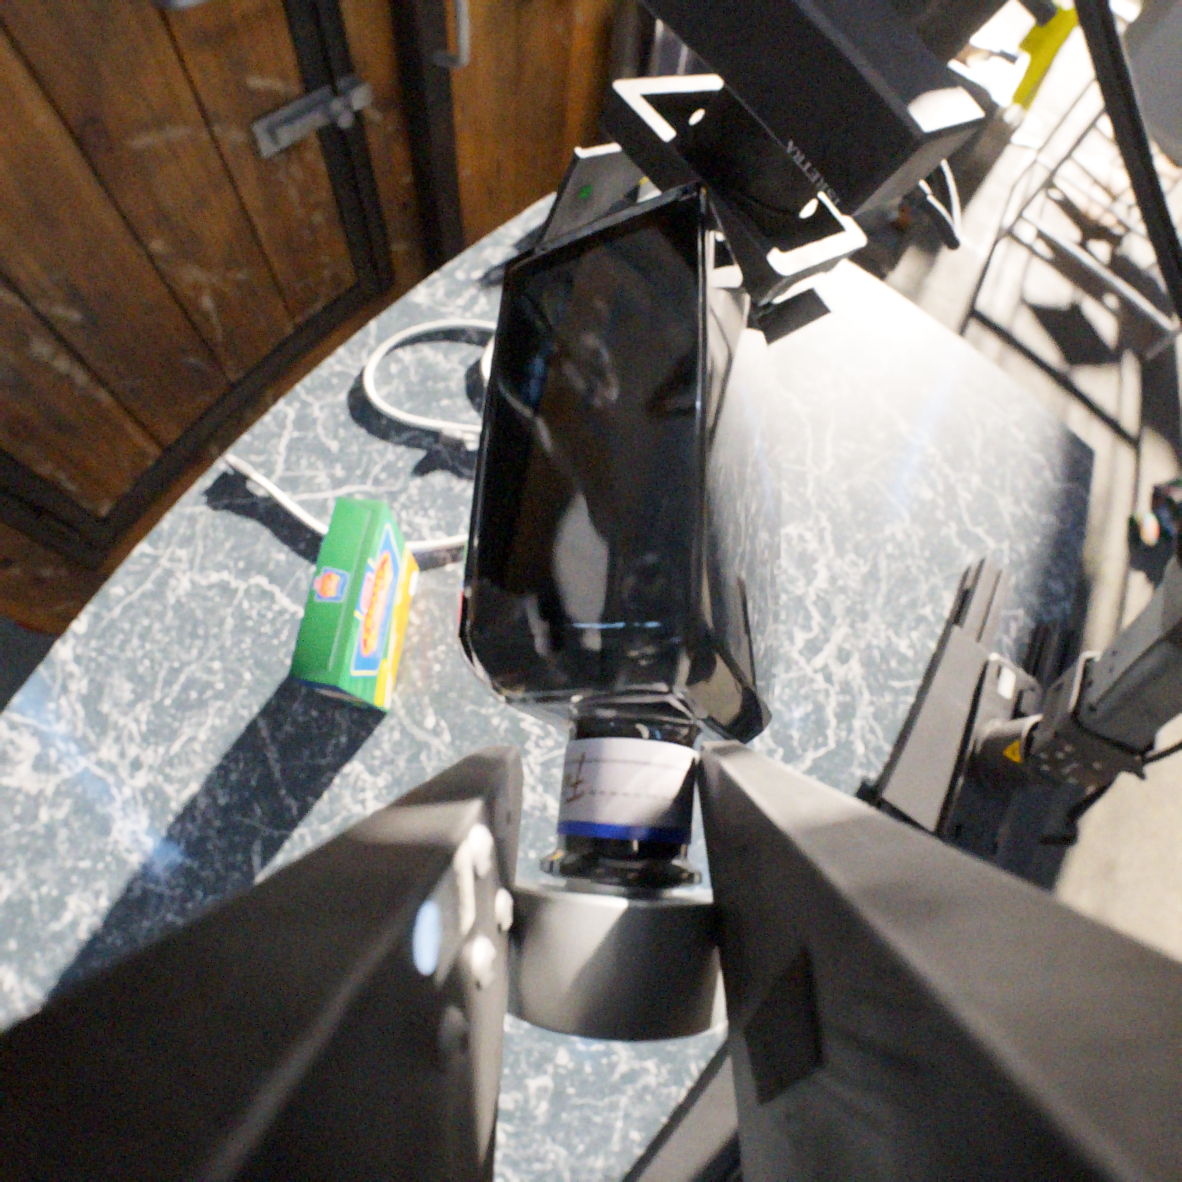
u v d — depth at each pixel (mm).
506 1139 336
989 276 2042
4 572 502
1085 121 3407
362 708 443
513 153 773
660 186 178
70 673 417
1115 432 1806
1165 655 205
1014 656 520
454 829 54
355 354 562
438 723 446
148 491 657
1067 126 3223
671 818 88
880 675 497
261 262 605
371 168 641
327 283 730
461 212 773
